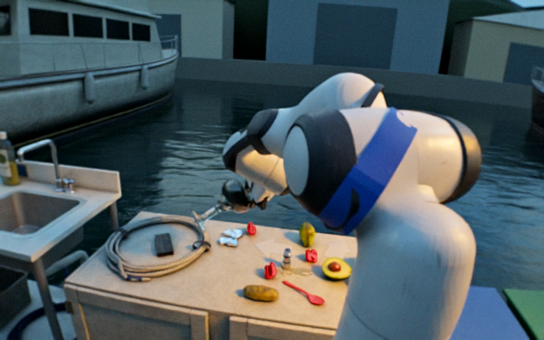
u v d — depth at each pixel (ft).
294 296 3.058
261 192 2.870
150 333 3.002
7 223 4.044
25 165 4.497
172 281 3.152
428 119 1.062
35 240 3.152
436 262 0.809
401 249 0.849
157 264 3.269
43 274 3.134
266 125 1.707
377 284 0.902
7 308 4.277
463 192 1.092
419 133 0.993
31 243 3.095
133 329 3.022
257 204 3.046
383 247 0.893
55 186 4.452
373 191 0.888
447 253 0.808
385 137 0.945
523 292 3.740
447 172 1.013
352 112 1.014
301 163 0.960
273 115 1.717
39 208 4.230
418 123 1.020
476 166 1.059
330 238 4.098
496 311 3.432
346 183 0.904
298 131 1.001
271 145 1.713
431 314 0.841
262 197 2.914
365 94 1.245
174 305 2.883
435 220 0.859
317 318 2.803
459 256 0.813
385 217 0.919
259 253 3.698
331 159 0.906
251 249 3.766
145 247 3.670
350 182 0.901
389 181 0.893
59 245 3.677
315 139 0.930
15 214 4.179
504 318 3.321
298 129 1.007
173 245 3.748
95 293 2.924
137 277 3.104
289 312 2.856
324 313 2.864
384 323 0.897
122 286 3.020
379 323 0.908
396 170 0.942
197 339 2.905
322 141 0.918
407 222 0.874
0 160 4.227
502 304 3.542
